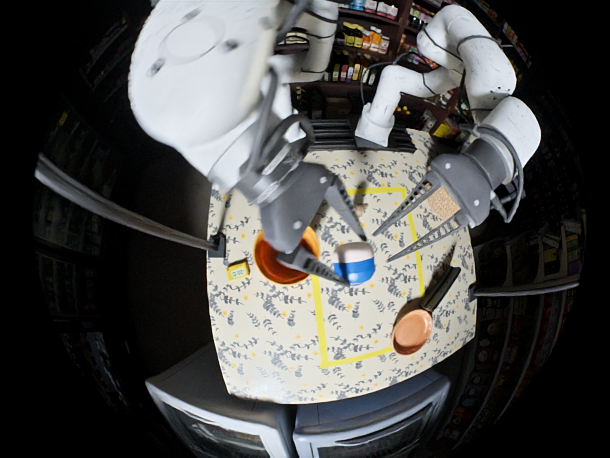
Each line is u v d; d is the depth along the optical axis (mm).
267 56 51
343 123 566
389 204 495
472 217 121
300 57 264
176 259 1128
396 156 561
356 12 430
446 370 776
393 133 563
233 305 390
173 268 1100
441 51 123
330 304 401
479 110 118
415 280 419
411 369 316
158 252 1133
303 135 524
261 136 76
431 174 157
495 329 597
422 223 477
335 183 176
